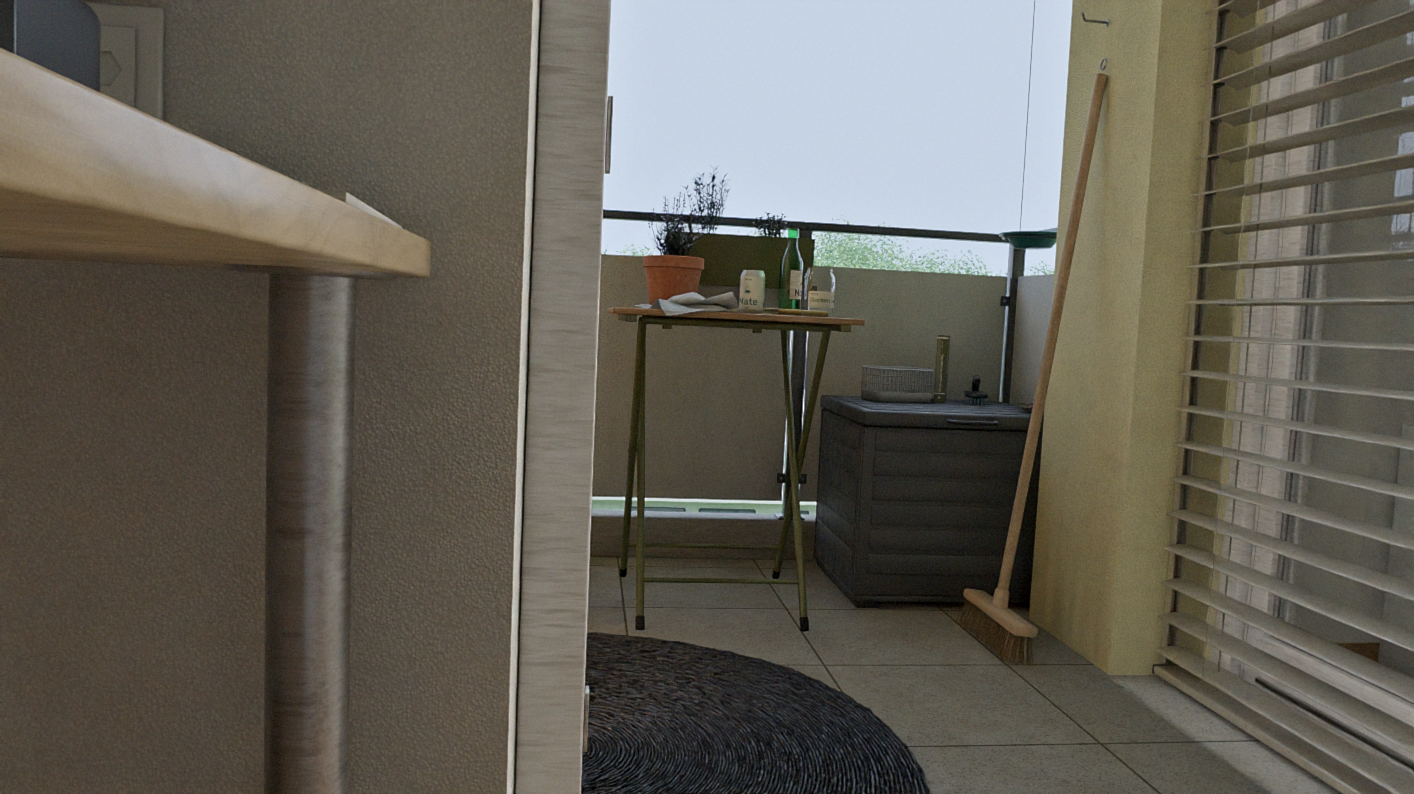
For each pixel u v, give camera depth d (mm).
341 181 673
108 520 672
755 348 2962
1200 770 1648
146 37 644
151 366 668
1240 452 1873
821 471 2883
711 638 2226
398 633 702
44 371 659
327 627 604
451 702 711
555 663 801
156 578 679
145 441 671
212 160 276
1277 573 1984
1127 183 2104
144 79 646
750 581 2315
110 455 669
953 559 2524
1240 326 2073
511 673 728
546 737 805
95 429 666
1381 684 1482
